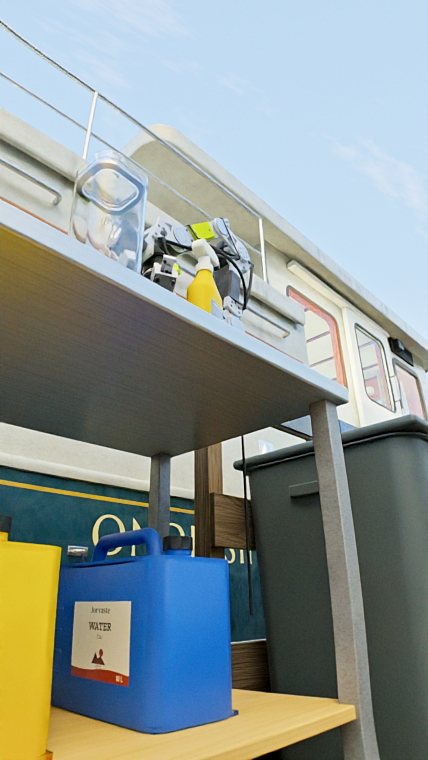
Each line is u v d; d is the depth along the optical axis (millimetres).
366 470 1071
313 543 1117
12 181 1761
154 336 705
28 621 510
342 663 745
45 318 658
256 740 551
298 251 3661
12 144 1784
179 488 1852
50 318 658
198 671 646
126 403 938
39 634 513
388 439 1055
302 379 851
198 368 803
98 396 905
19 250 532
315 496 1145
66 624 764
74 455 1586
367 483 1062
